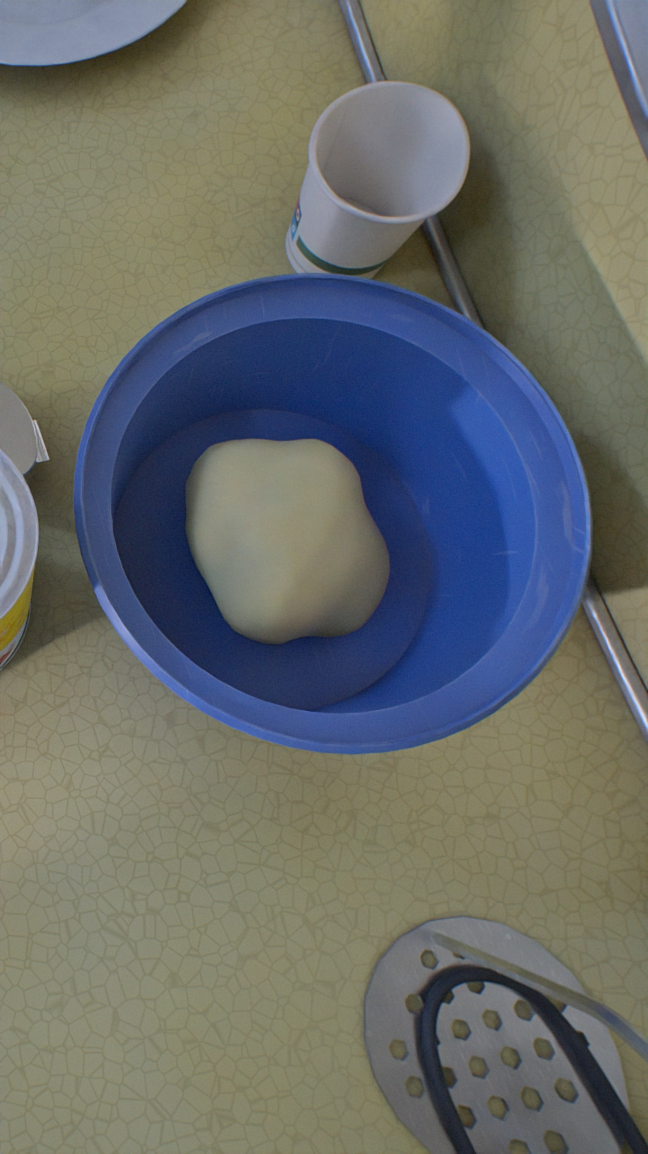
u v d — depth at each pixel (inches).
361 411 14.84
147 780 14.19
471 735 14.33
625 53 12.38
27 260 16.44
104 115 17.15
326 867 13.87
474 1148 12.94
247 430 15.48
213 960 13.56
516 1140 13.04
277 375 14.62
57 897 13.79
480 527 13.64
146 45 17.51
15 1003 13.45
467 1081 13.12
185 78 17.33
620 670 14.37
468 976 13.21
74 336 16.07
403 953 13.50
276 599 12.68
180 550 14.98
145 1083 13.18
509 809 14.06
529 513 12.60
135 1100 13.13
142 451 14.89
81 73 17.38
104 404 12.78
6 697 14.53
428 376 13.42
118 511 15.15
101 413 12.78
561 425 12.40
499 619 12.45
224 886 13.81
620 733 14.33
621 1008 13.42
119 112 17.17
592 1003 10.28
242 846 13.95
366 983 13.48
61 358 15.97
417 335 13.12
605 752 14.26
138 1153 12.98
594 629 14.65
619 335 13.13
